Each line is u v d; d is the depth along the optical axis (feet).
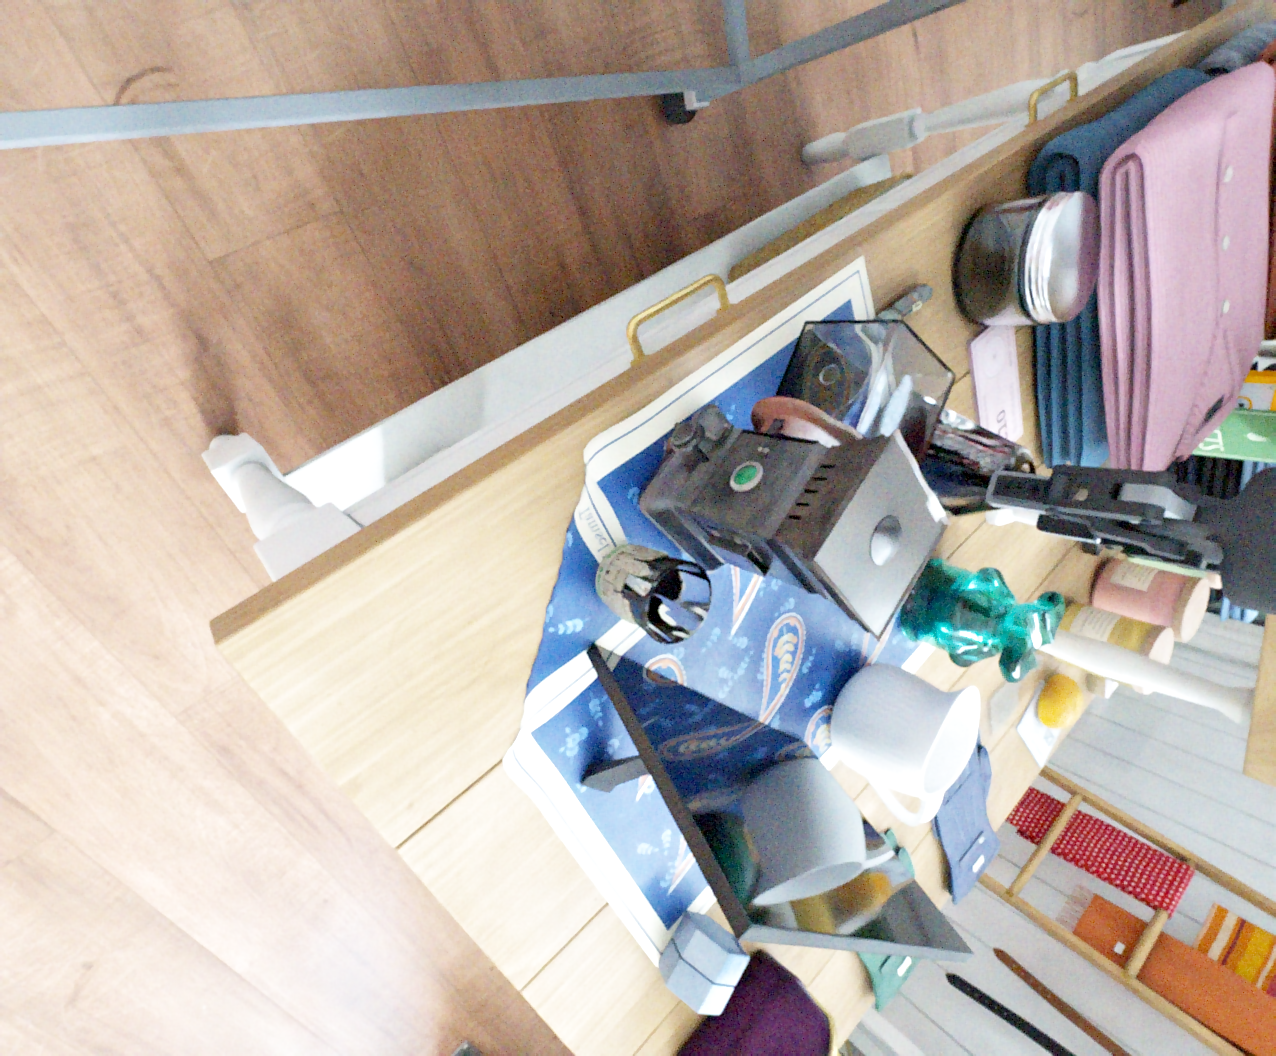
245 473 2.345
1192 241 1.880
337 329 3.300
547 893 1.467
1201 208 1.867
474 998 4.760
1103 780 7.649
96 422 2.840
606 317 3.453
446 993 4.603
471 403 3.134
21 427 2.706
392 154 3.271
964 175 1.824
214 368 3.041
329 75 3.050
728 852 1.036
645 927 1.687
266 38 2.888
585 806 1.475
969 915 6.987
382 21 3.124
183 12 2.715
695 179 4.325
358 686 1.116
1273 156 2.307
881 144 4.289
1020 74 6.129
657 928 1.715
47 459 2.774
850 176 4.260
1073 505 1.199
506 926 1.419
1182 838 6.916
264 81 2.917
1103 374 2.038
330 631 1.069
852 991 2.460
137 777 3.222
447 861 1.296
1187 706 8.026
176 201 2.833
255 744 3.506
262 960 3.787
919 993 6.580
